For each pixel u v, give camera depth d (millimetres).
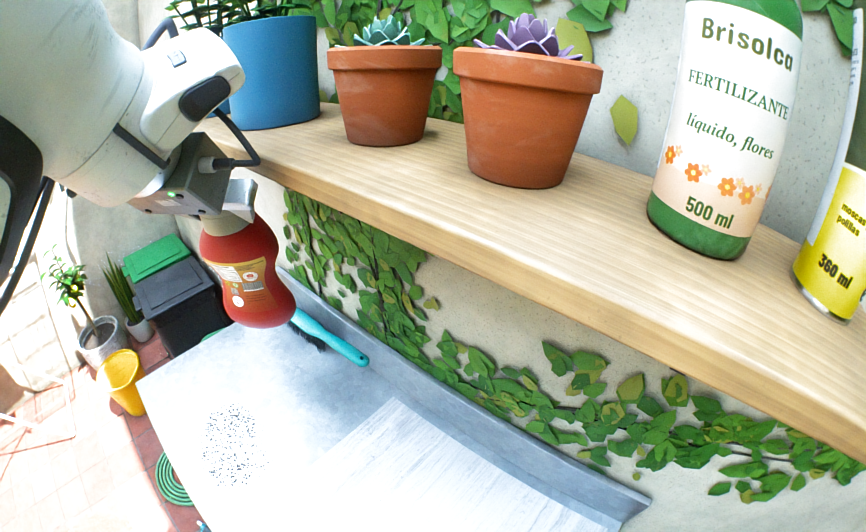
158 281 1356
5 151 64
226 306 376
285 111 324
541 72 149
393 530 431
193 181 195
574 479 442
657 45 196
